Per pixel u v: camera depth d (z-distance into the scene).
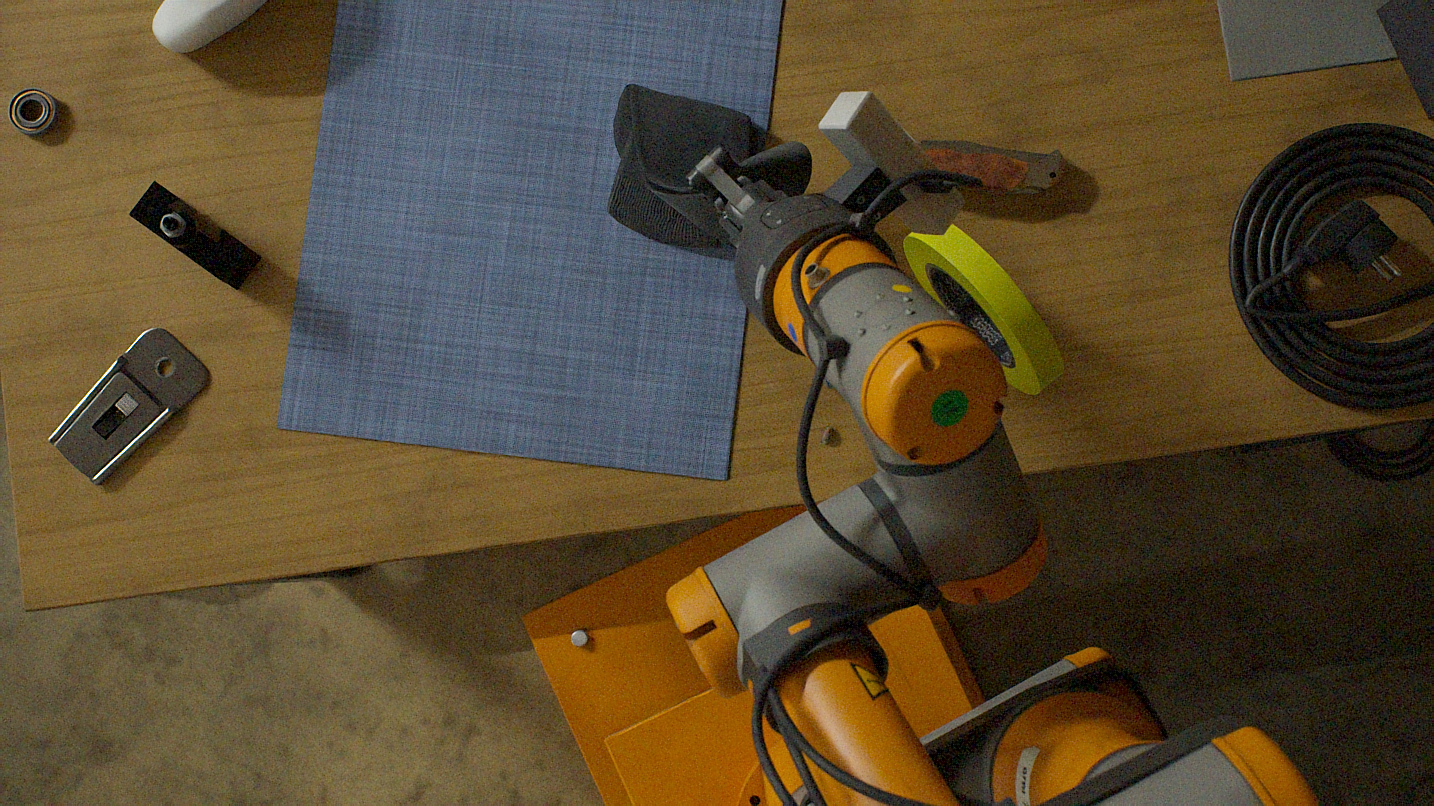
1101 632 1.909
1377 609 1.912
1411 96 1.112
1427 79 1.090
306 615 1.911
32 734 1.897
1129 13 1.117
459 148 1.107
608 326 1.095
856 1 1.118
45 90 1.112
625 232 1.101
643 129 1.093
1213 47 1.115
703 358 1.093
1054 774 0.791
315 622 1.910
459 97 1.110
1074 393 1.092
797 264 0.817
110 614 1.911
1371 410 1.091
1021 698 0.887
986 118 1.110
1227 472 1.927
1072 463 1.088
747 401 1.091
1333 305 1.098
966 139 1.109
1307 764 1.895
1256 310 1.081
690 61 1.113
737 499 1.085
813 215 0.858
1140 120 1.110
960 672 1.892
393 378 1.092
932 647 1.077
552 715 1.900
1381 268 1.088
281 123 1.110
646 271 1.099
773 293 0.855
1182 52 1.115
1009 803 0.683
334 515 1.084
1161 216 1.104
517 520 1.084
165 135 1.109
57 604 1.078
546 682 1.903
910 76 1.113
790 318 0.835
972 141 1.109
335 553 1.082
